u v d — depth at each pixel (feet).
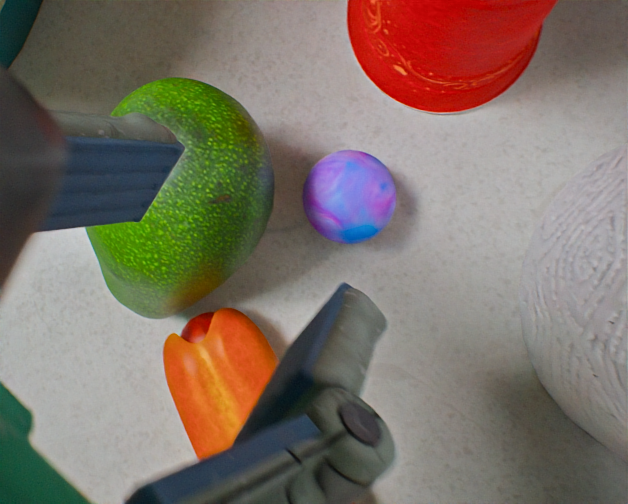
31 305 0.830
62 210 0.379
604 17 0.796
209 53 0.816
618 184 0.623
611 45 0.796
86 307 0.827
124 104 0.589
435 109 0.794
